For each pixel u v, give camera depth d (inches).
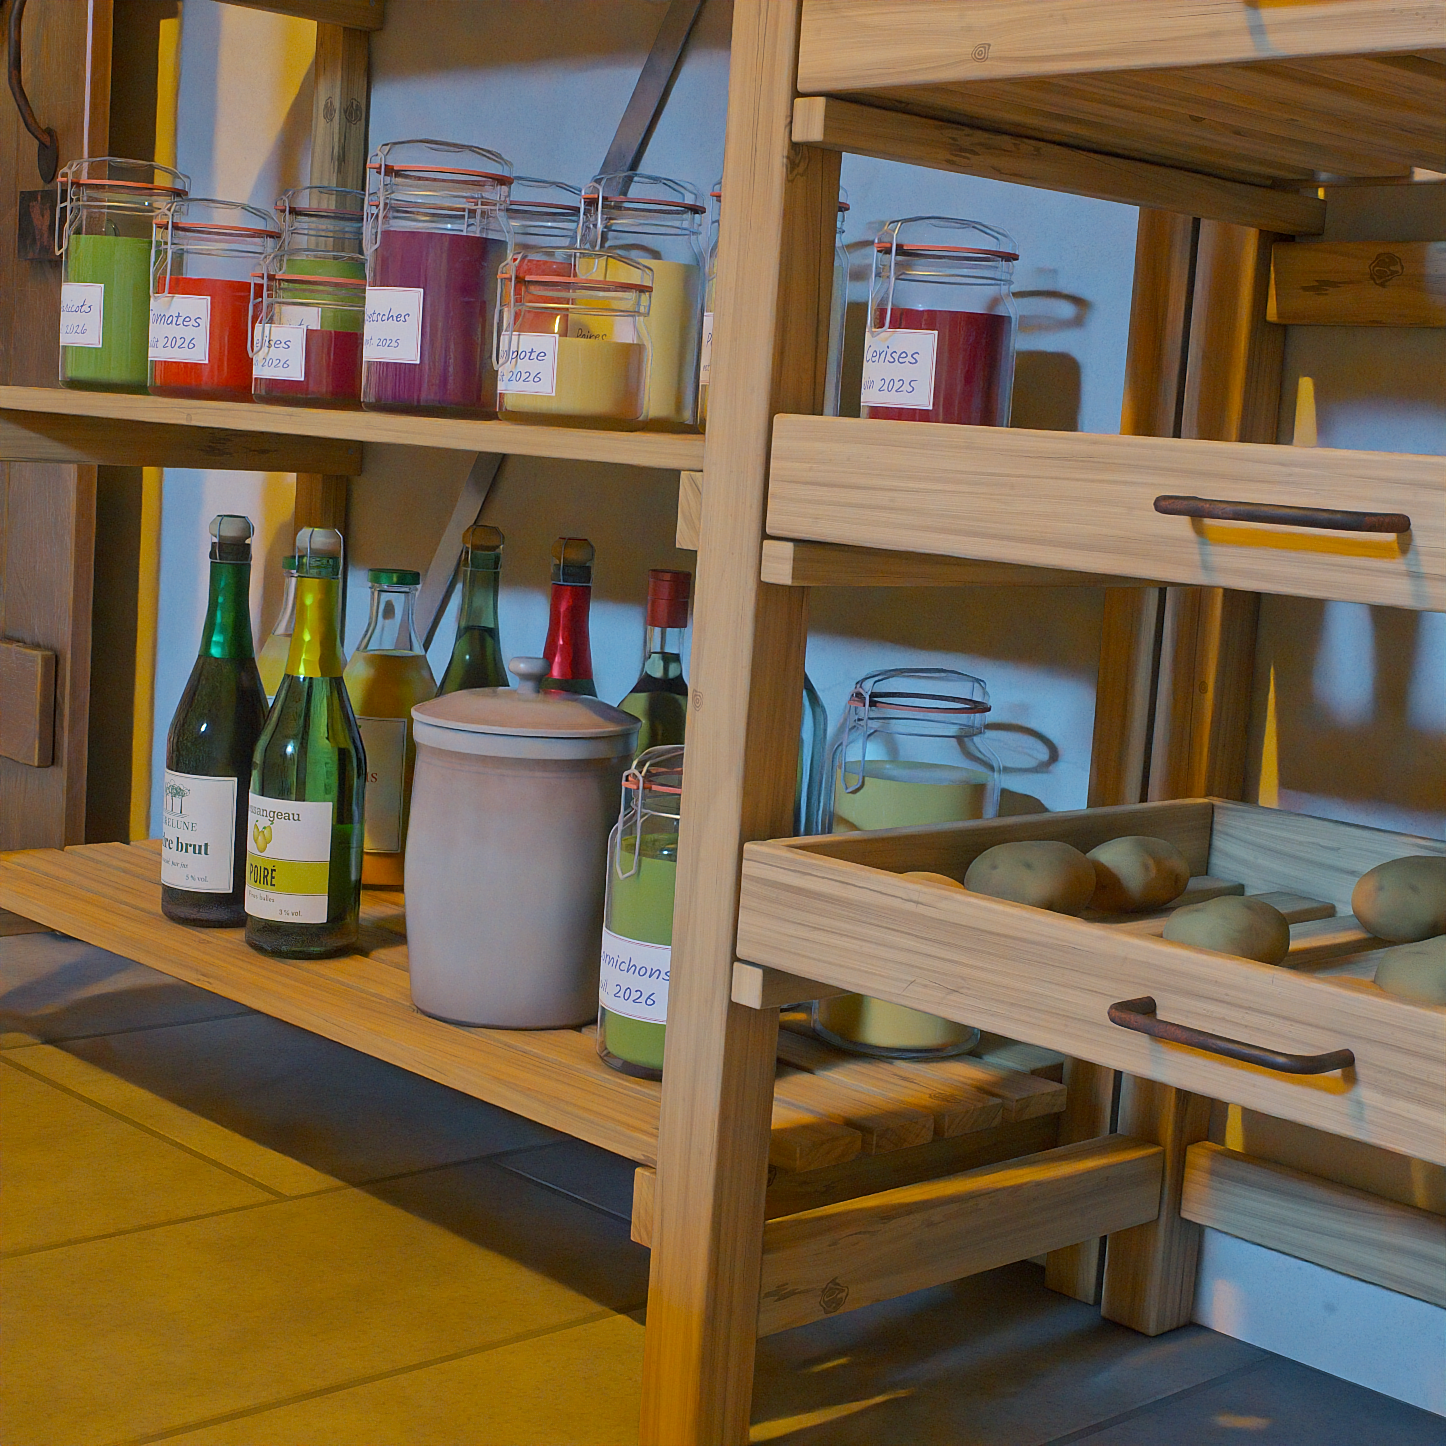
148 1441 52.43
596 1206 70.01
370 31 87.30
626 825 65.31
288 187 92.01
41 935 98.90
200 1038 84.98
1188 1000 41.43
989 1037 67.03
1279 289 59.08
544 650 74.56
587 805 63.79
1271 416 60.29
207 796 73.12
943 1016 45.50
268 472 93.76
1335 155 53.03
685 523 53.40
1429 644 58.10
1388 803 59.07
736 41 48.31
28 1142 72.15
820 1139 56.33
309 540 69.73
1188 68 41.01
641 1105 58.07
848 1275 53.82
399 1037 62.75
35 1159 70.63
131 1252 63.63
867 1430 55.49
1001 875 51.38
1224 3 40.12
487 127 83.20
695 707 49.94
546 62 80.81
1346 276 57.73
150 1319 59.16
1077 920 43.37
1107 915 55.41
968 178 67.86
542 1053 62.34
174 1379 55.68
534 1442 53.62
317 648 70.12
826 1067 62.69
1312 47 38.95
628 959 59.91
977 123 50.35
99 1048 82.84
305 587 70.05
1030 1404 57.64
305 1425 53.68
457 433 59.61
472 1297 62.08
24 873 80.11
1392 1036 38.61
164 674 99.88
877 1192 60.34
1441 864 53.94
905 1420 56.20
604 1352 59.05
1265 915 48.54
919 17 44.92
